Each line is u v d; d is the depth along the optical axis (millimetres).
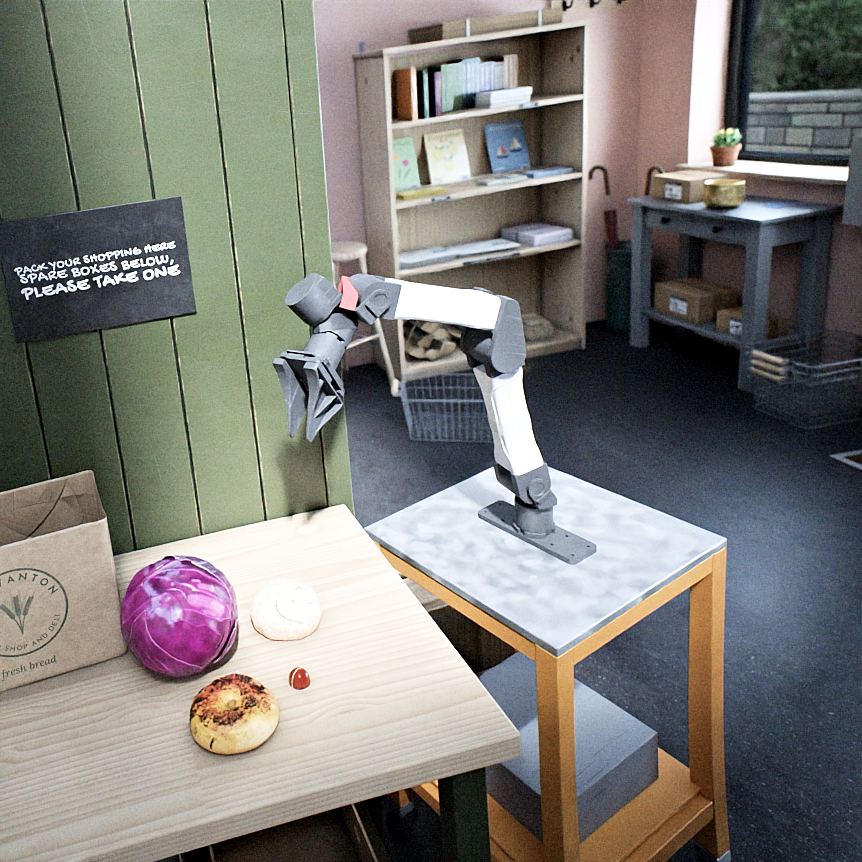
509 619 1231
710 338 4001
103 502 1370
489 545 1413
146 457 1365
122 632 1090
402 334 3872
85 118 1207
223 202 1281
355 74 3851
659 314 3880
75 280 1260
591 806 1409
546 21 3666
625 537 1390
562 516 1471
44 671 1121
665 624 2177
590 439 3188
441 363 3957
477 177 3968
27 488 1219
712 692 1420
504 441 1351
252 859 1453
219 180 1270
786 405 3125
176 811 899
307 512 1447
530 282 4312
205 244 1292
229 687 1012
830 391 3343
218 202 1279
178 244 1278
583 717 1532
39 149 1205
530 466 1355
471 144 4051
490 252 3929
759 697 1931
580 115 3791
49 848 877
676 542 1361
